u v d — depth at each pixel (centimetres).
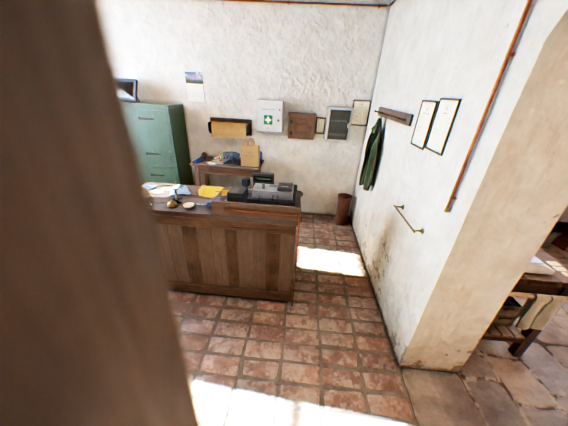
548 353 203.6
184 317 217.1
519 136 107.3
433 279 150.8
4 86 6.8
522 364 193.8
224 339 199.9
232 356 188.0
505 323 198.4
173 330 18.1
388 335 211.6
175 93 340.8
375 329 215.7
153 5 297.0
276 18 293.6
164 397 17.5
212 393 164.5
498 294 148.2
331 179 380.7
